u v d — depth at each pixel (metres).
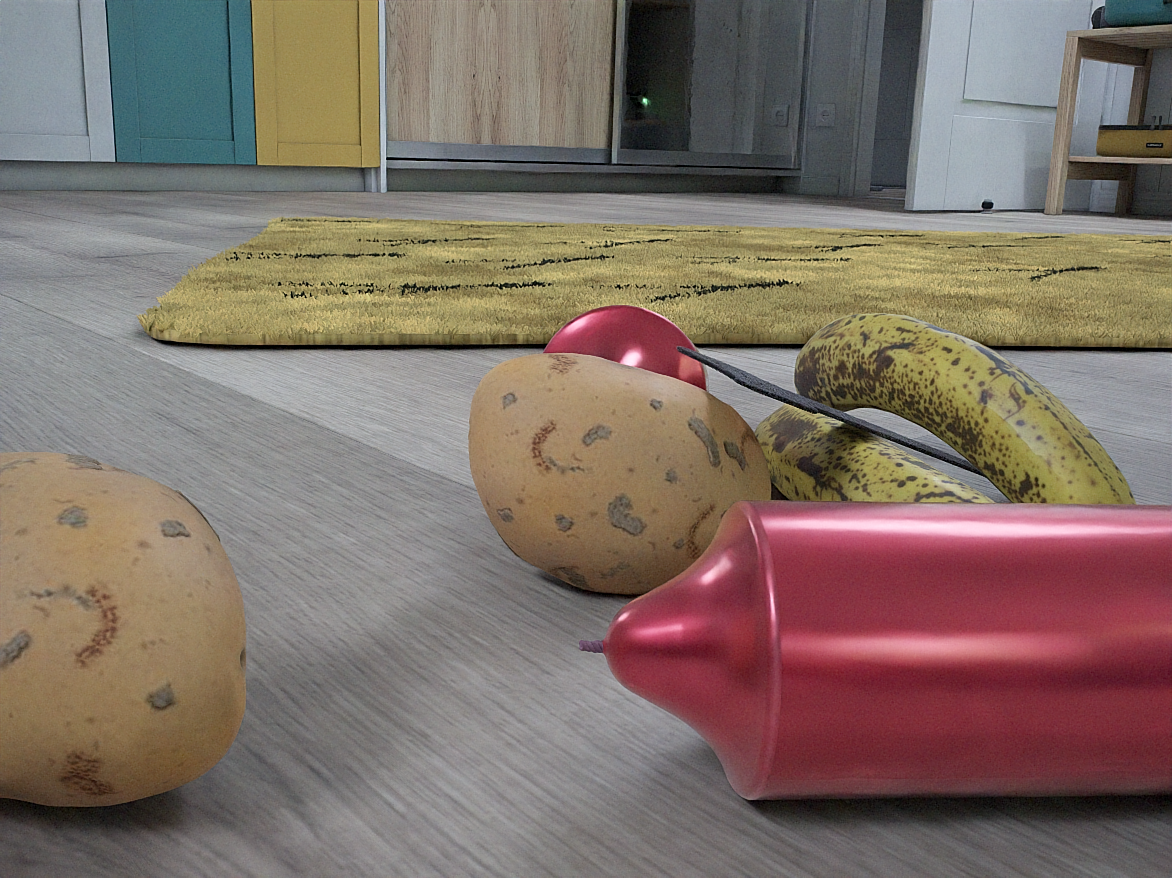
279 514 0.409
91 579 0.205
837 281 1.120
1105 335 0.828
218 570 0.221
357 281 1.013
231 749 0.249
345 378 0.652
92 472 0.224
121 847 0.214
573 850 0.217
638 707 0.274
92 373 0.644
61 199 2.435
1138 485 0.482
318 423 0.545
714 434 0.333
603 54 3.864
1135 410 0.634
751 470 0.347
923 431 0.568
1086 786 0.223
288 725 0.261
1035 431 0.387
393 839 0.219
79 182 2.877
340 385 0.633
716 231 1.864
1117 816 0.234
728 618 0.217
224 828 0.221
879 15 4.285
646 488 0.319
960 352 0.414
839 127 4.379
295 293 0.915
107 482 0.222
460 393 0.622
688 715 0.226
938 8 2.957
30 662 0.198
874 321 0.451
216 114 3.009
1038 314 0.923
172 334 0.731
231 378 0.642
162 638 0.205
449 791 0.236
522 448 0.318
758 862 0.215
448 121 3.532
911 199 3.062
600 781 0.241
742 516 0.228
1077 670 0.211
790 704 0.207
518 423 0.319
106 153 2.846
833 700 0.207
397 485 0.448
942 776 0.217
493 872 0.210
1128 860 0.220
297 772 0.241
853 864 0.216
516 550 0.335
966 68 3.094
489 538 0.391
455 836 0.220
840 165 4.398
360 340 0.741
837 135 4.390
